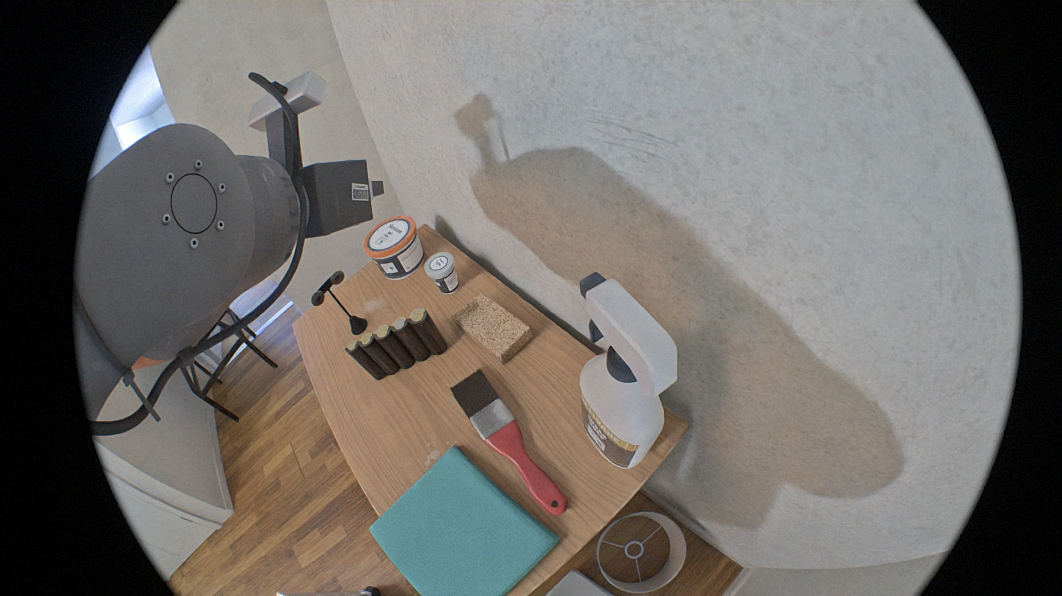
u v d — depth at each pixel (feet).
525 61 0.810
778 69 0.393
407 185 2.399
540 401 1.444
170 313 0.251
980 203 0.179
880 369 0.522
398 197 2.845
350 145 2.274
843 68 0.296
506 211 1.483
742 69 0.445
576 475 1.222
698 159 0.657
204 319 0.375
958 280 0.275
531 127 0.995
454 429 1.395
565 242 1.288
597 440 1.169
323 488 3.008
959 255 0.259
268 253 0.585
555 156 1.008
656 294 1.070
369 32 1.286
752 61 0.420
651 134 0.706
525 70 0.836
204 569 1.838
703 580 2.139
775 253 0.642
